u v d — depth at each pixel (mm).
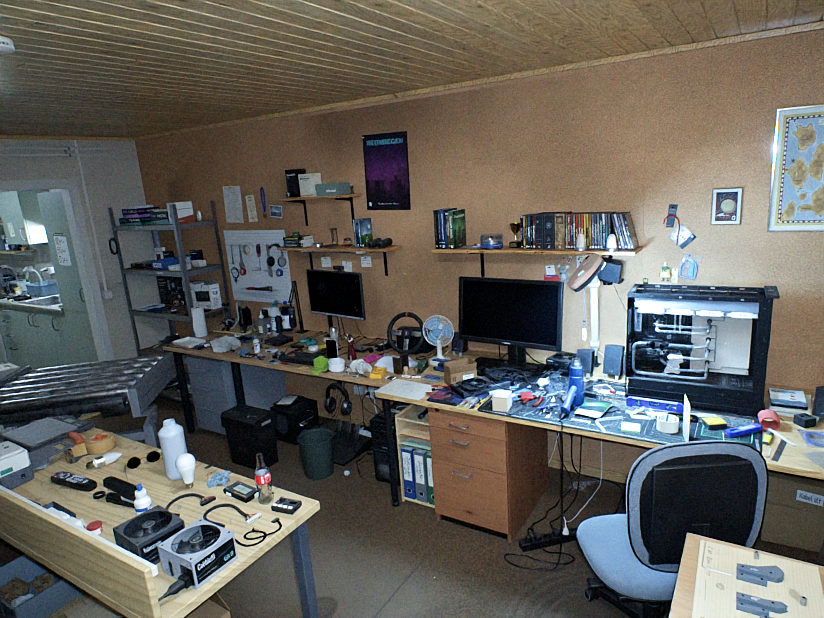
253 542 1645
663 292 2620
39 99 2849
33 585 2359
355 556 2835
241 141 4317
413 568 2718
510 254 3359
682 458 1663
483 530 2952
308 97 3410
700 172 2725
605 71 2840
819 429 2292
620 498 3165
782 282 2656
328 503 3321
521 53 2561
